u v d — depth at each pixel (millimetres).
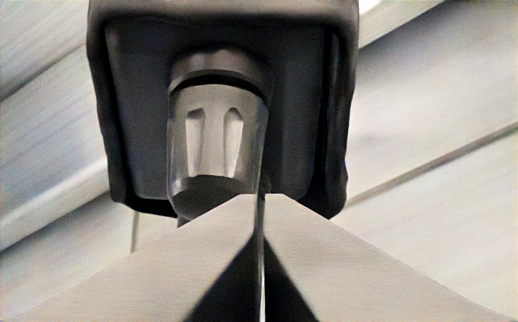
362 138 374
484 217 326
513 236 316
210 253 96
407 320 77
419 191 348
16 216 478
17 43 488
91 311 81
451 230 333
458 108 347
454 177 339
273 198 117
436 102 355
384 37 383
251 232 103
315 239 100
